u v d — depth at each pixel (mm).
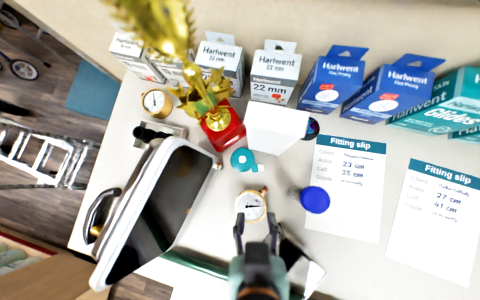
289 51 237
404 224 275
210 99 203
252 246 133
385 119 300
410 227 274
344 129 306
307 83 263
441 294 259
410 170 284
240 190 314
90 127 1409
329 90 238
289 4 189
